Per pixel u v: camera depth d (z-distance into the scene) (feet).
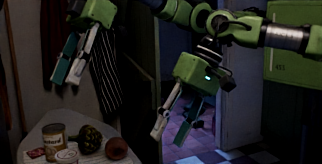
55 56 6.331
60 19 6.349
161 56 16.715
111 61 6.742
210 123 11.445
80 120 4.555
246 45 2.165
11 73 6.491
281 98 8.834
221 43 2.260
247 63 9.041
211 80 2.201
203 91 2.208
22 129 6.547
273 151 9.326
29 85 6.691
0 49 6.307
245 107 9.385
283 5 3.254
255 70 9.226
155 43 4.241
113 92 6.833
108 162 3.384
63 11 6.187
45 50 6.271
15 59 6.186
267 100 9.322
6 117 3.814
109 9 2.193
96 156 3.518
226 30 2.118
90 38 2.104
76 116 4.710
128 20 5.875
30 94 6.740
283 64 3.380
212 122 10.459
